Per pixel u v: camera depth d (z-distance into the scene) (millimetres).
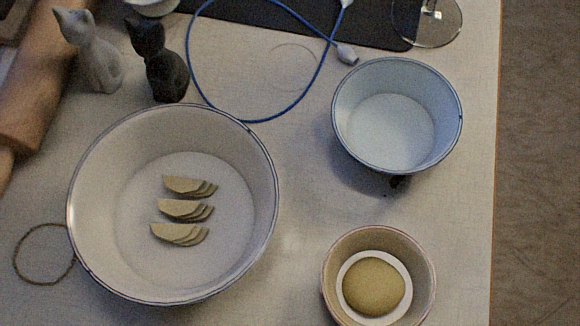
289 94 642
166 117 580
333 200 596
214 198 597
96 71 614
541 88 1483
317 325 553
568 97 1472
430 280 531
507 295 1303
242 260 546
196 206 580
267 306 561
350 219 588
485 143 612
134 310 564
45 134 635
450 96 586
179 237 569
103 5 693
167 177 591
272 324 554
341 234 583
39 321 563
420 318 517
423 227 583
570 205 1372
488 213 585
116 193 597
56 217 601
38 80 601
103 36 677
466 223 583
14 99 588
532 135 1438
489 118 623
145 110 572
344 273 565
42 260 585
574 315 1283
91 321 562
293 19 674
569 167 1405
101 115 641
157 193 602
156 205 597
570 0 1574
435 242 577
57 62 616
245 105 639
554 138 1433
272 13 678
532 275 1317
